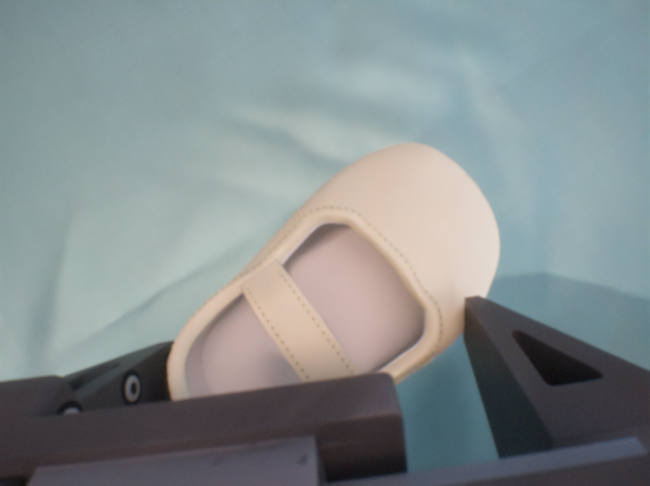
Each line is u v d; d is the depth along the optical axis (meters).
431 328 0.104
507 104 0.150
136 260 0.134
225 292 0.103
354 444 0.053
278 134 0.144
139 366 0.092
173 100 0.144
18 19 0.146
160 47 0.147
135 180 0.138
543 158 0.148
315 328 0.093
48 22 0.146
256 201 0.139
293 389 0.056
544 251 0.142
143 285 0.133
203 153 0.141
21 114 0.140
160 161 0.140
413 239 0.108
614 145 0.150
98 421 0.056
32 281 0.131
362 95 0.148
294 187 0.141
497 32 0.155
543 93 0.152
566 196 0.146
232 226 0.138
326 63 0.149
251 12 0.151
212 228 0.137
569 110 0.151
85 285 0.132
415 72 0.150
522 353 0.087
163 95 0.144
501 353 0.088
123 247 0.135
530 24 0.156
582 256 0.142
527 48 0.154
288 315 0.094
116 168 0.139
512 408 0.085
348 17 0.152
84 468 0.053
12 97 0.141
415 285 0.104
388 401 0.052
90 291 0.132
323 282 0.131
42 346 0.128
